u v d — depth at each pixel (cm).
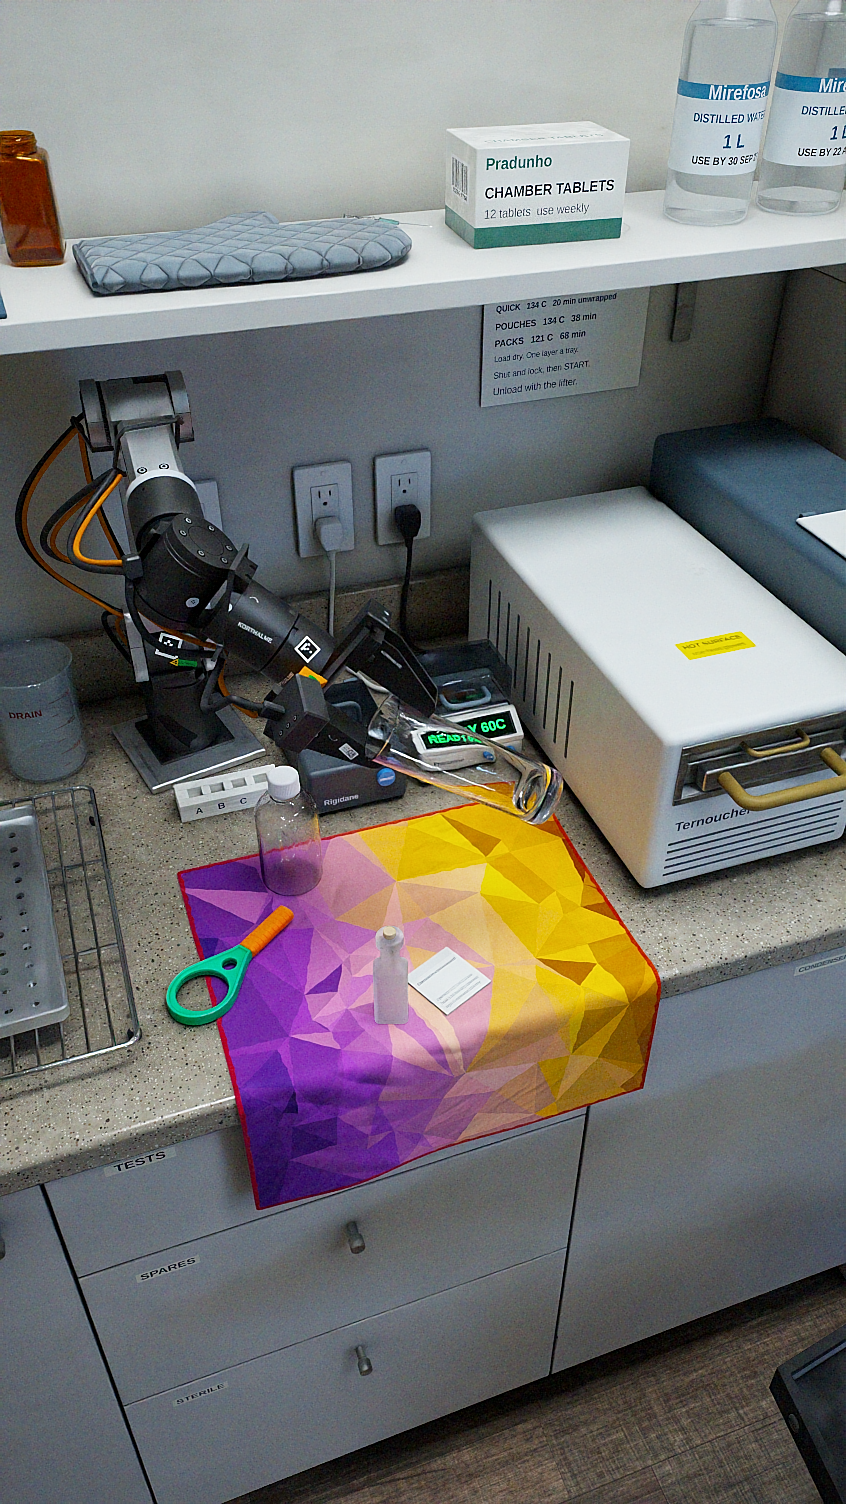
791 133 113.6
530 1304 140.0
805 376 140.1
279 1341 124.2
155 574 85.1
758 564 121.9
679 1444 157.4
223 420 126.5
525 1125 110.7
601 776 114.5
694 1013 114.0
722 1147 132.9
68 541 93.1
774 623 114.8
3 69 101.7
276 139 112.1
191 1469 134.6
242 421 127.3
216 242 101.1
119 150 108.1
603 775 114.0
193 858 117.2
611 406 142.1
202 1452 133.0
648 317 136.7
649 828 106.7
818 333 136.3
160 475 90.4
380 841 119.2
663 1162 130.2
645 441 146.8
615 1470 154.9
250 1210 107.8
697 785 105.9
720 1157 134.3
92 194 109.5
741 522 123.3
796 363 141.2
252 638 87.0
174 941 108.2
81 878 114.9
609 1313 149.4
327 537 135.5
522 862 116.6
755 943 108.0
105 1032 99.7
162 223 113.0
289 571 140.4
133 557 85.1
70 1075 96.2
